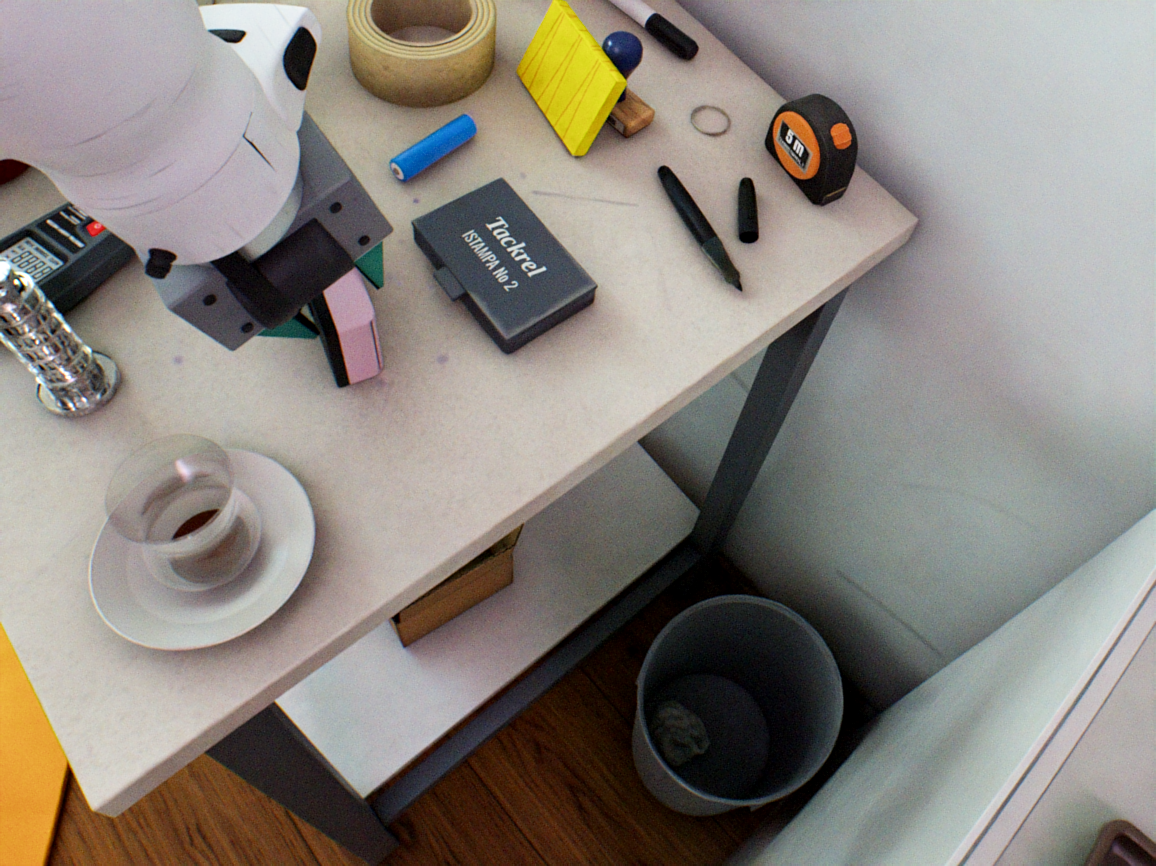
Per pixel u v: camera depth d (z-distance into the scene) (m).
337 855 0.987
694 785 1.163
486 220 0.604
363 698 0.945
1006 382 0.794
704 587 1.364
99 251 0.494
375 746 0.918
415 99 0.667
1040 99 0.655
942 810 0.461
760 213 0.711
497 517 0.498
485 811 1.067
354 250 0.456
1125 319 0.683
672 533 1.201
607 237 0.652
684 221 0.676
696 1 0.856
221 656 0.404
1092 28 0.605
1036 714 0.468
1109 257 0.671
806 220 0.720
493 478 0.512
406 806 0.908
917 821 0.485
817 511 1.099
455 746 0.958
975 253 0.756
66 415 0.448
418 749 0.930
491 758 1.111
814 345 0.860
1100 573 0.643
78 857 0.922
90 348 0.477
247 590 0.421
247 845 0.967
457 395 0.538
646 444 1.349
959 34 0.678
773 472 1.128
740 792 1.174
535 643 1.049
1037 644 0.628
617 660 1.250
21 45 0.253
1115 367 0.708
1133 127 0.615
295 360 0.516
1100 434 0.746
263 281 0.399
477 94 0.701
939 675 0.936
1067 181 0.668
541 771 1.120
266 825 0.985
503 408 0.543
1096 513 0.787
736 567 1.331
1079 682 0.454
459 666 1.003
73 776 0.961
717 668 1.256
